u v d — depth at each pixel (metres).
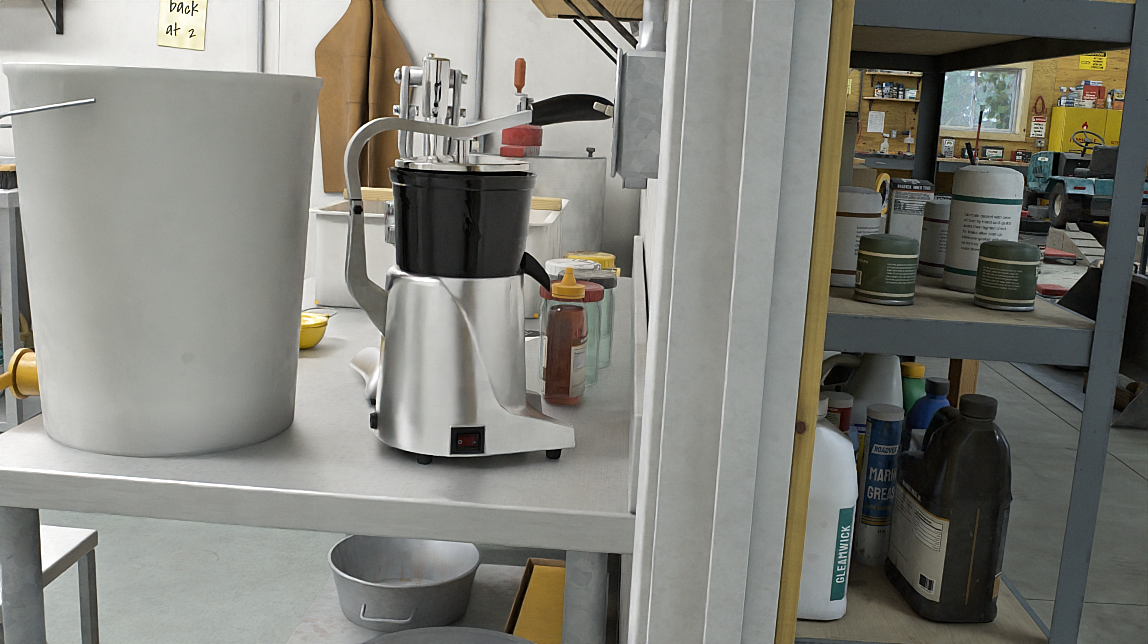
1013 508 3.597
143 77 0.945
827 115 0.795
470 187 1.016
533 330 1.732
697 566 0.855
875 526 1.625
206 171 0.988
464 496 0.978
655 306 0.831
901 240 1.386
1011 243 1.403
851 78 14.858
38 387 1.125
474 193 1.021
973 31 1.243
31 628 1.044
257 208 1.031
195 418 1.038
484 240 1.036
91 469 0.991
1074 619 1.358
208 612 2.578
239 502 0.973
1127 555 3.225
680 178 0.803
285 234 1.073
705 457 0.839
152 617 2.534
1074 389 5.283
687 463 0.841
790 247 0.808
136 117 0.955
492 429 1.057
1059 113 14.506
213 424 1.049
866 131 14.972
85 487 0.979
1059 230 11.464
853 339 1.314
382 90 3.607
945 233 1.671
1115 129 14.288
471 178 1.014
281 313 1.090
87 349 1.009
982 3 1.237
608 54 2.092
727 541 0.838
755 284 0.802
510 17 3.573
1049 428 4.617
